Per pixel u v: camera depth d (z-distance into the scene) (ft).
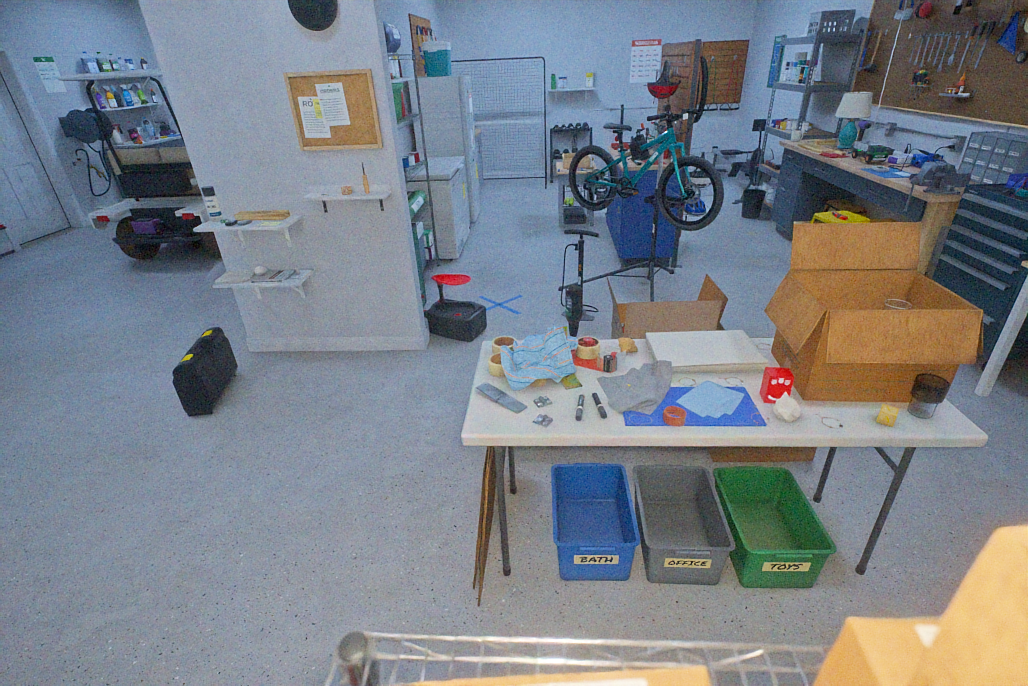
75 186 22.469
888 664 0.849
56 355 12.272
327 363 11.410
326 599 6.346
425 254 15.875
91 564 6.949
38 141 21.116
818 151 14.935
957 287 10.365
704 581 6.254
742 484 7.094
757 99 24.127
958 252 10.331
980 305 9.815
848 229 5.692
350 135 9.631
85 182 22.955
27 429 9.708
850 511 7.204
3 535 7.458
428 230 15.843
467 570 6.625
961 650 0.662
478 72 26.090
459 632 5.910
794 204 16.579
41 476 8.537
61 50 21.887
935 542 6.703
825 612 5.938
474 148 20.321
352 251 10.771
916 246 5.649
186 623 6.145
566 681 0.998
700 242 17.544
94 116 22.075
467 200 18.730
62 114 21.902
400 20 18.093
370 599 6.322
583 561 6.214
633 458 8.328
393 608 6.205
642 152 12.168
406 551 6.922
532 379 5.713
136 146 23.661
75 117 21.720
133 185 16.840
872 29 15.388
